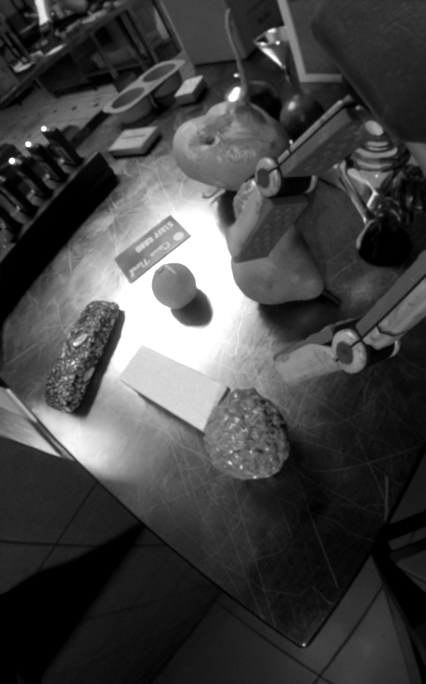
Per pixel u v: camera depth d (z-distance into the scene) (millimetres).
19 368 414
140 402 328
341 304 296
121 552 465
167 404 287
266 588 222
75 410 353
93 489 369
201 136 322
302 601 209
